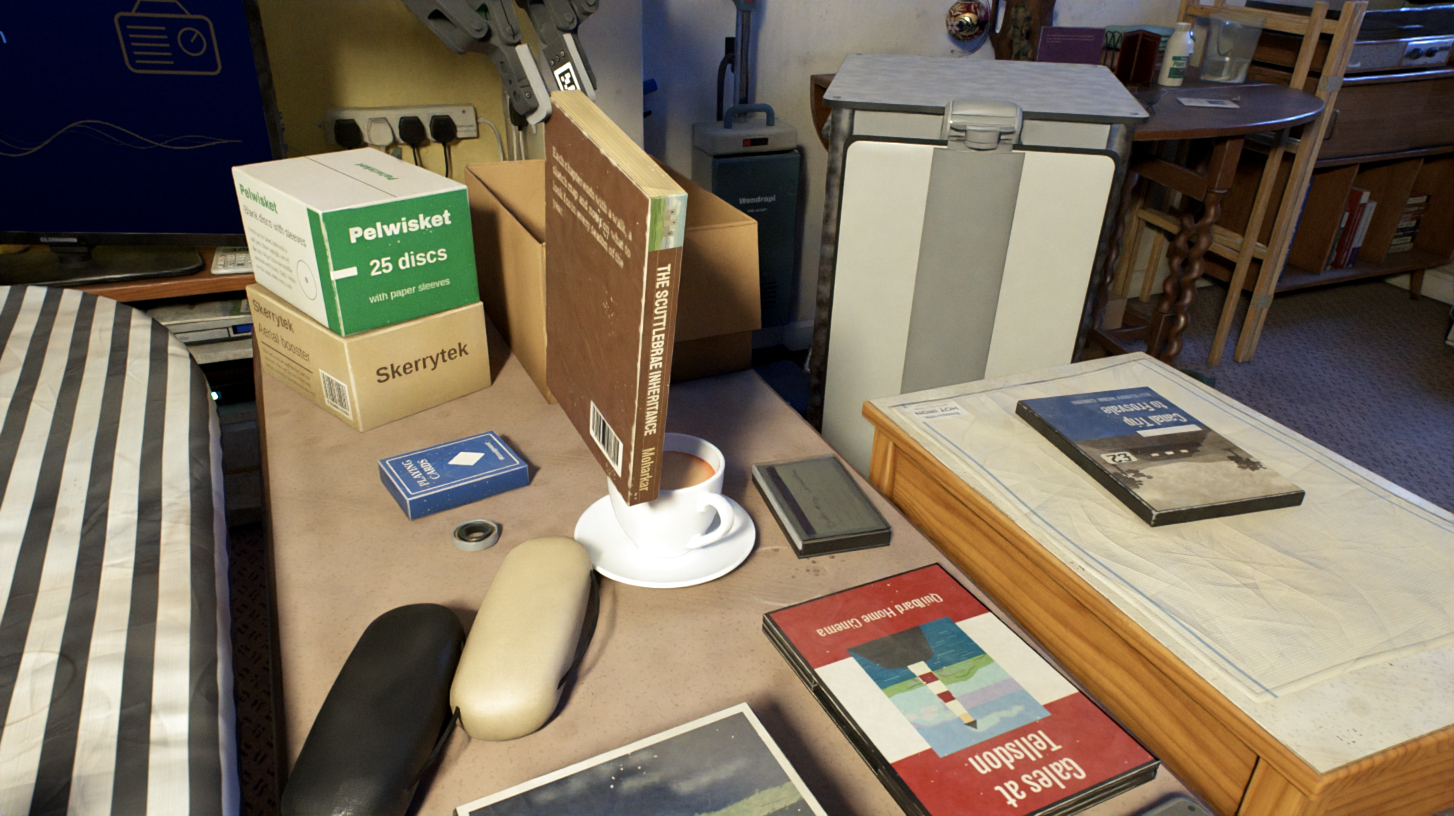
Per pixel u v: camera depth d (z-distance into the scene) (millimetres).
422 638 557
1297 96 2270
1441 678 616
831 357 1481
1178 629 646
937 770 519
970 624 622
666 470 682
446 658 553
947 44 2541
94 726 472
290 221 798
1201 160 2497
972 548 833
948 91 1469
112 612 543
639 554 684
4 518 619
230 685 518
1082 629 725
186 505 634
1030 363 1429
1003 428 878
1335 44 2388
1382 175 3048
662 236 476
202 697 491
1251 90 2323
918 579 660
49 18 1457
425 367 860
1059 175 1302
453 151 2178
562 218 565
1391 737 571
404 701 515
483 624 576
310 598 647
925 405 914
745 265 903
